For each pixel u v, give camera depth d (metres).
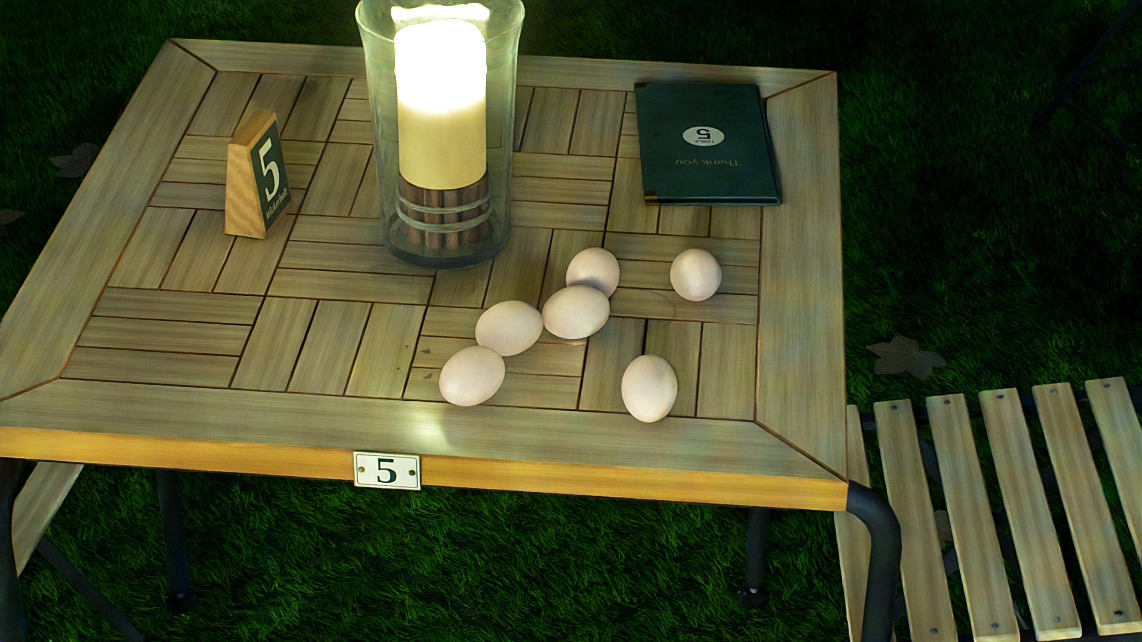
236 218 1.885
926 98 3.777
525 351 1.747
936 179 3.548
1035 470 2.064
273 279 1.836
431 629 2.588
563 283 1.836
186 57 2.198
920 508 2.040
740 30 4.009
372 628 2.587
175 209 1.935
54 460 1.697
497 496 2.811
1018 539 1.981
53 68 3.851
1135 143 3.665
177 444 1.641
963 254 3.345
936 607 1.919
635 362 1.660
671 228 1.917
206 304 1.802
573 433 1.652
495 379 1.665
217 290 1.820
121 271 1.844
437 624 2.596
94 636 2.555
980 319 3.187
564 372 1.722
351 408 1.676
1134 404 2.206
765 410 1.680
